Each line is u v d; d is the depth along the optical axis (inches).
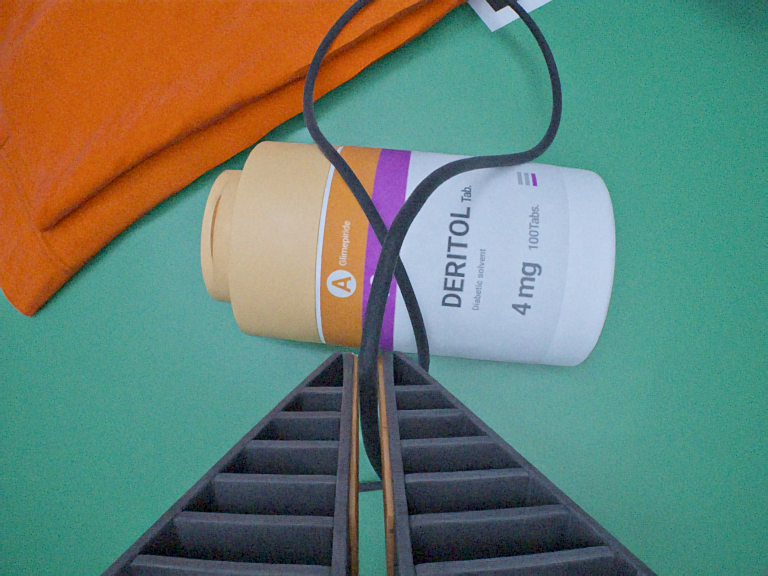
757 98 10.86
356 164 8.19
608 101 10.98
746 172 10.74
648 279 10.65
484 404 10.59
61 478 10.77
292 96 10.48
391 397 4.55
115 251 11.12
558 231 7.62
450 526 3.11
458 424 4.32
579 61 11.07
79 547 10.63
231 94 9.78
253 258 7.87
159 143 9.74
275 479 3.50
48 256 10.42
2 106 10.47
